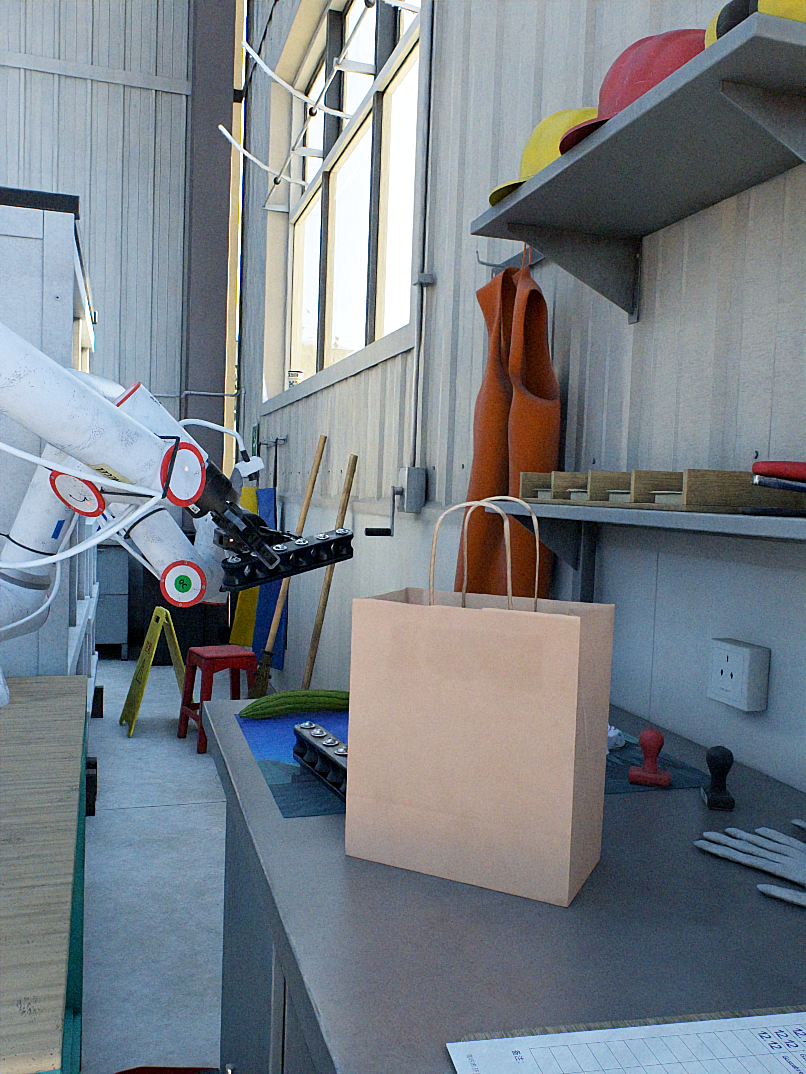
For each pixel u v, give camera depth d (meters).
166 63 6.690
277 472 5.096
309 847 0.882
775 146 1.096
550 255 1.469
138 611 6.885
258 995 1.102
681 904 0.787
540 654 0.778
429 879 0.819
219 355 6.526
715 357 1.316
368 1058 0.558
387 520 2.918
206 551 1.610
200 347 6.481
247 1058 1.183
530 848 0.784
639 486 1.144
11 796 1.147
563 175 1.222
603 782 0.869
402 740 0.834
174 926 2.539
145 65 6.648
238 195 6.908
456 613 0.818
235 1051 1.299
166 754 4.137
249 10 6.647
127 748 4.207
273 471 5.180
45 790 1.173
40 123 6.465
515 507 1.459
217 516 1.294
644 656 1.477
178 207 6.784
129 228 6.692
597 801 0.851
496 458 1.745
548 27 1.889
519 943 0.708
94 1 6.516
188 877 2.857
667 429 1.451
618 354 1.599
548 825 0.777
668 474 1.155
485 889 0.803
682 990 0.649
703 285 1.367
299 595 4.329
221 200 6.413
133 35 6.609
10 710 1.567
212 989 2.230
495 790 0.797
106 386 1.649
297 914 0.743
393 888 0.798
